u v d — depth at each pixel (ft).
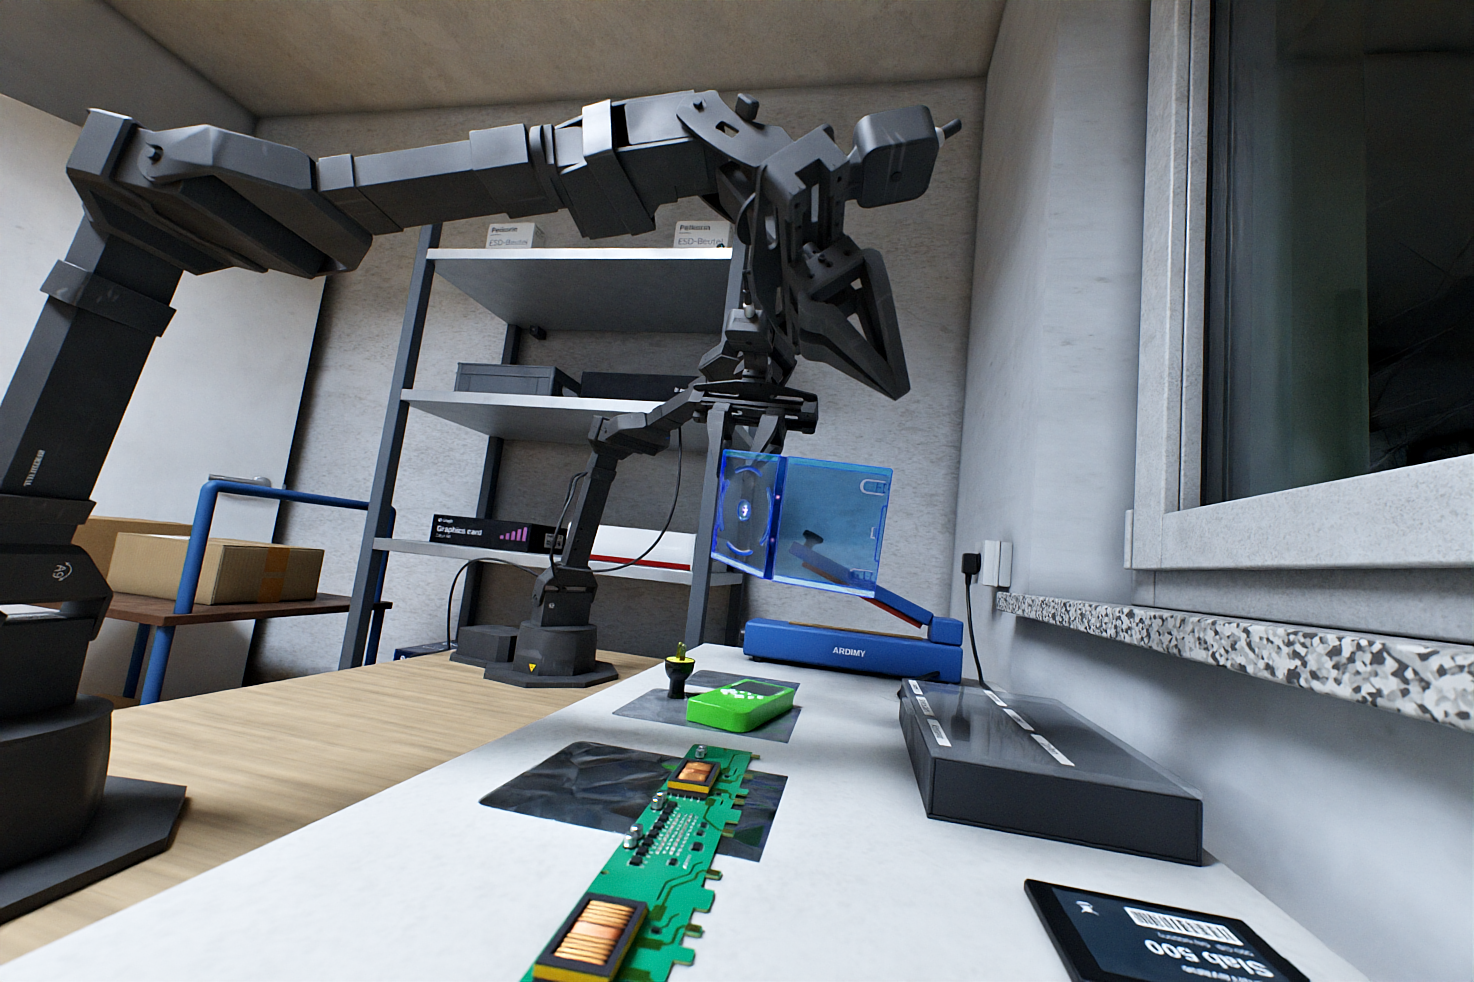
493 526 4.651
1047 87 3.203
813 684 2.317
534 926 0.693
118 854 1.028
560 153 1.073
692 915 0.746
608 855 0.870
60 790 1.022
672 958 0.655
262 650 6.133
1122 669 1.725
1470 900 0.735
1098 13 3.045
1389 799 0.855
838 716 1.847
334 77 6.391
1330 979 0.750
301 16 5.654
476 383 4.839
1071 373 2.826
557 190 1.099
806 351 1.065
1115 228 2.881
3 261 4.708
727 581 4.548
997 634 3.243
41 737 0.990
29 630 1.064
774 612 5.217
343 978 0.584
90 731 1.074
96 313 1.039
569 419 4.621
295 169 1.021
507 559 4.182
